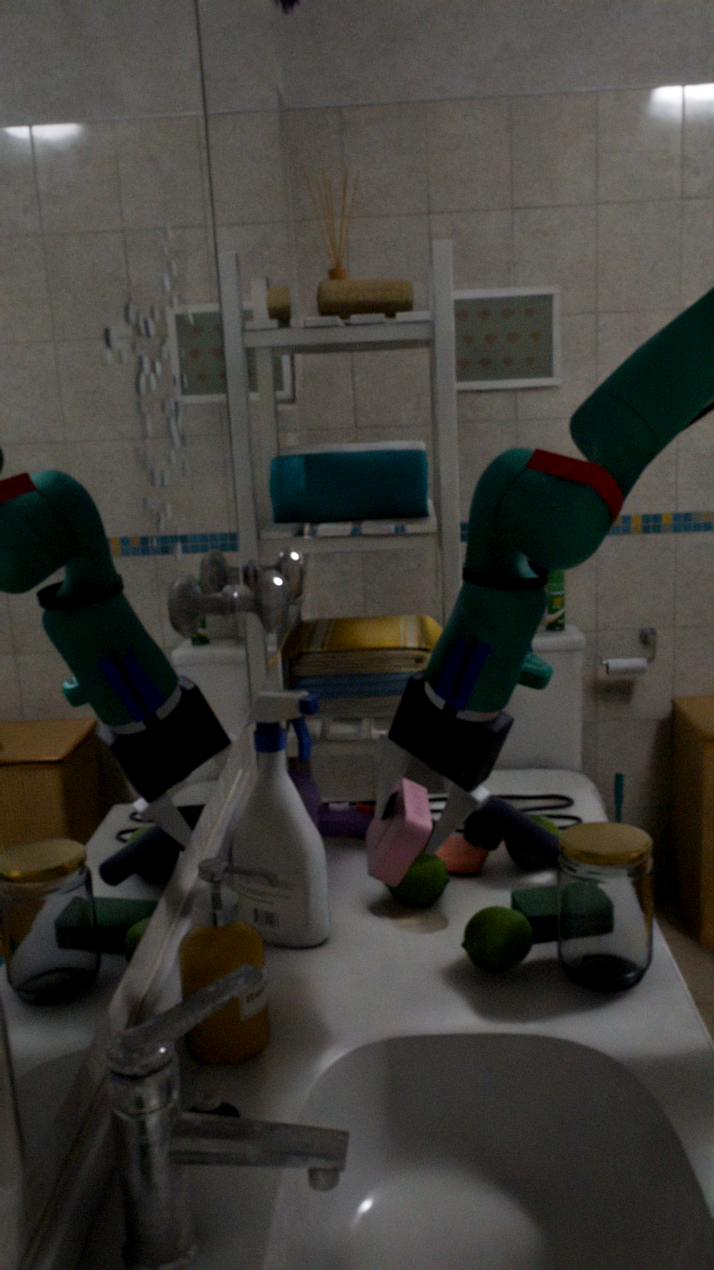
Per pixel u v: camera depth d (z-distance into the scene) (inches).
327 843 55.18
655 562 113.27
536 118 103.61
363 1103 38.29
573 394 109.54
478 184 105.19
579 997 40.24
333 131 104.55
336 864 52.66
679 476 111.09
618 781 114.85
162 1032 27.82
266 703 43.23
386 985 41.72
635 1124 35.78
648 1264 33.64
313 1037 38.59
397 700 74.14
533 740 111.05
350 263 107.34
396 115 104.01
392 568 114.44
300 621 85.03
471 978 41.91
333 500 70.55
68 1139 30.33
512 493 32.29
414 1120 38.78
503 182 105.07
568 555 31.91
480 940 41.31
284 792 44.00
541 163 104.54
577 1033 38.07
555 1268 34.62
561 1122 38.15
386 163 105.05
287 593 22.92
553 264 106.68
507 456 32.91
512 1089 38.63
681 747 112.53
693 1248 31.01
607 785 119.29
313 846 44.00
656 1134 34.47
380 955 43.96
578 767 111.84
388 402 110.40
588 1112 37.63
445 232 106.34
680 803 114.59
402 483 70.23
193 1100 35.46
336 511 70.96
